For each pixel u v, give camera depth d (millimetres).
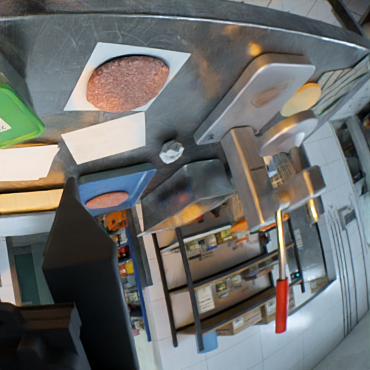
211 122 540
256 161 530
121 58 370
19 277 5882
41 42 336
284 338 2120
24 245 6177
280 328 357
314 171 378
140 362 3962
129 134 557
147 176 746
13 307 74
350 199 2943
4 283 2342
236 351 2101
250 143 547
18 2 309
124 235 3600
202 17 334
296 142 413
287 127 393
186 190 735
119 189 818
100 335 90
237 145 545
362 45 415
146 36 350
